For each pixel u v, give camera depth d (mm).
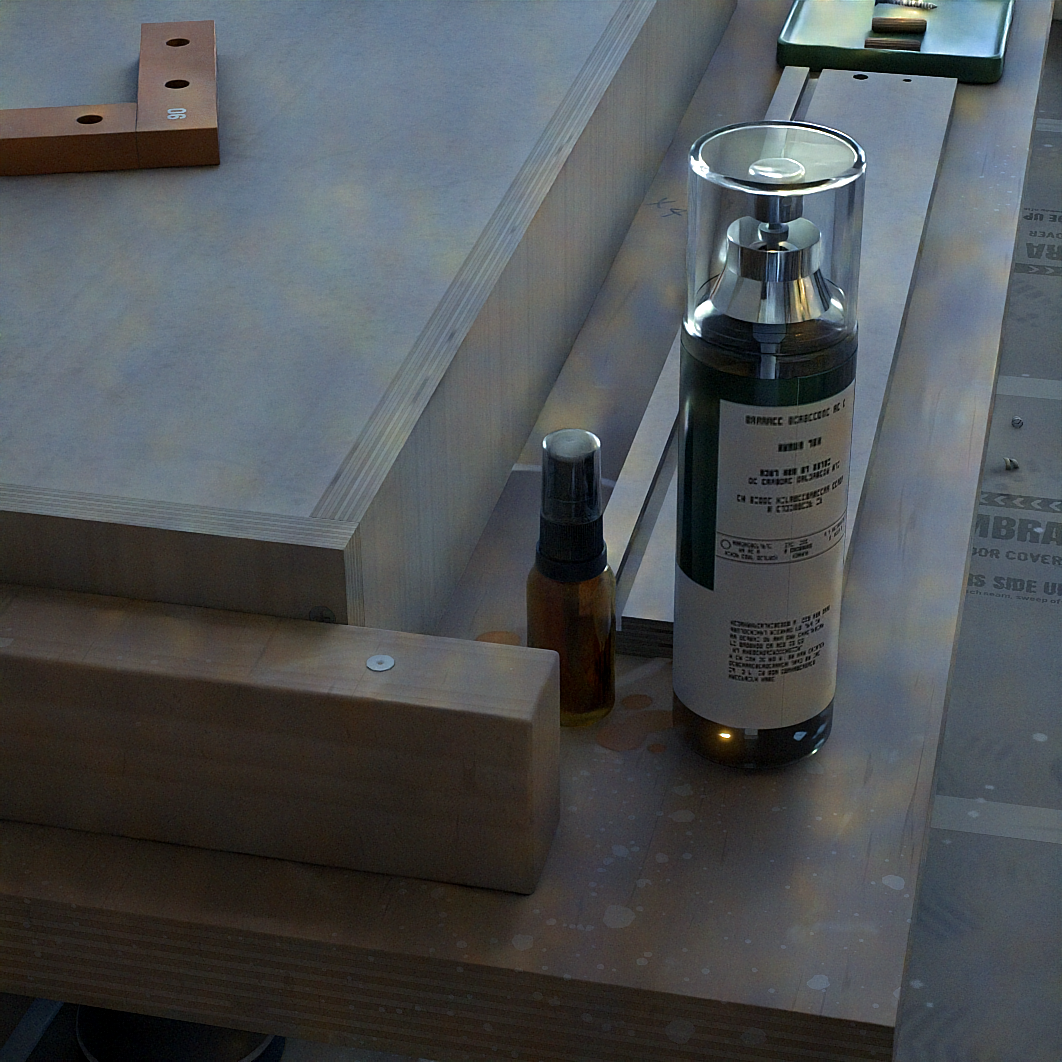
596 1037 700
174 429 932
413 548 803
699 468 724
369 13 1339
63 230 1093
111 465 909
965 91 1282
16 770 742
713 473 721
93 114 1162
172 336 1001
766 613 739
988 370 1009
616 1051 701
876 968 694
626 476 904
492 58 1277
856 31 1350
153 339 999
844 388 711
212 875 732
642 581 841
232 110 1217
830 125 1200
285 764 717
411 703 697
